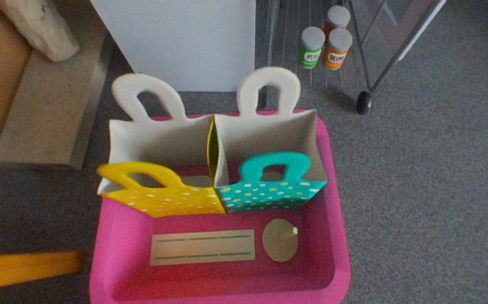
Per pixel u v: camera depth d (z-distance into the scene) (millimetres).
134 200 297
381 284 430
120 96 241
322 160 334
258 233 386
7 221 473
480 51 601
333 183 322
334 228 303
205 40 436
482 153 511
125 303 278
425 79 575
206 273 366
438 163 504
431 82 572
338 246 296
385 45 611
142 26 413
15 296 429
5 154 478
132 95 241
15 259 315
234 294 280
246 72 508
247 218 394
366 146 519
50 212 478
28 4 443
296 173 240
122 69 594
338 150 516
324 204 317
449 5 655
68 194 490
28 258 333
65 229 467
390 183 491
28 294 430
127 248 331
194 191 277
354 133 529
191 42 441
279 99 258
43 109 511
